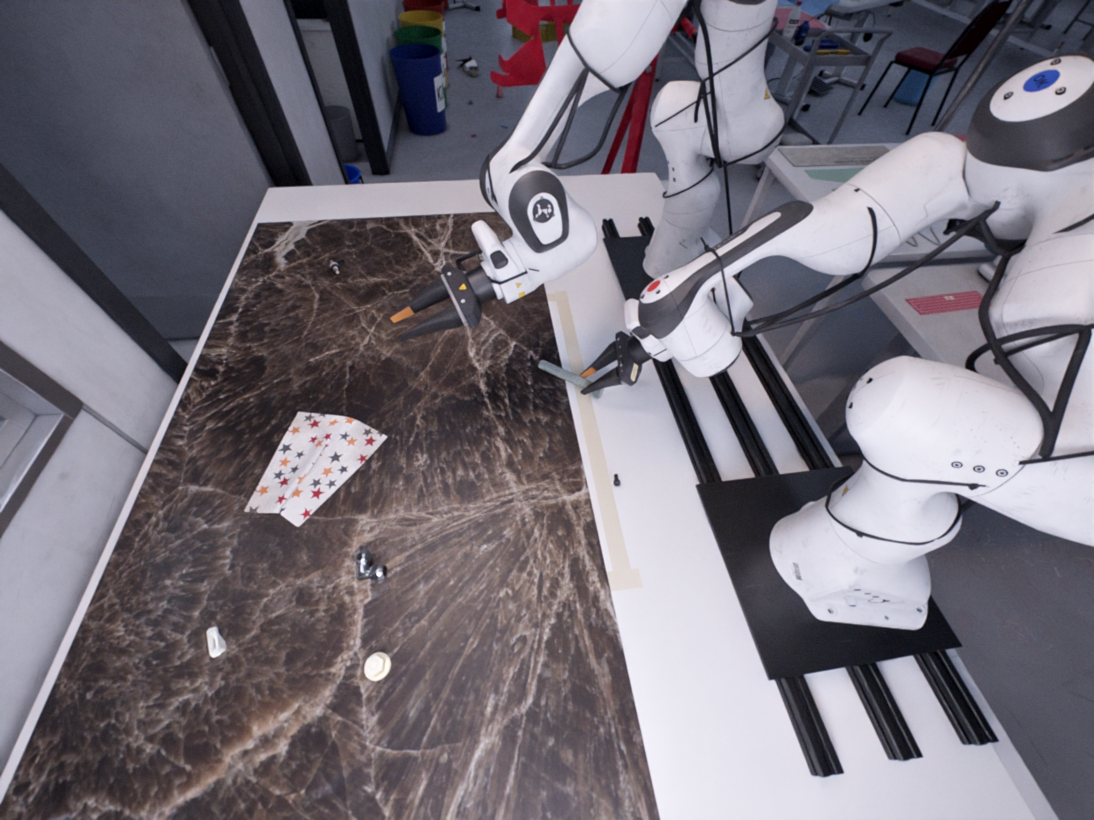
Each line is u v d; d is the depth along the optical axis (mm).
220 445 818
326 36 2974
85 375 749
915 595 594
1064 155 411
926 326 1276
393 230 1250
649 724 587
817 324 1747
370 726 575
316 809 526
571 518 754
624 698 602
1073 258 394
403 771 550
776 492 757
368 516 745
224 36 1343
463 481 790
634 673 622
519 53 1611
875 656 611
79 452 727
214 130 1497
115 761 547
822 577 611
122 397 818
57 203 1617
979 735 566
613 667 624
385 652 626
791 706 586
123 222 1700
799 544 639
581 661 627
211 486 769
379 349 975
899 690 619
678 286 609
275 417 859
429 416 872
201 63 1354
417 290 1098
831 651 613
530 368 955
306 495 763
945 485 423
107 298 790
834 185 1723
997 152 441
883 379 429
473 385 922
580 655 632
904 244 1491
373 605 663
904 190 526
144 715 575
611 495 784
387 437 840
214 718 575
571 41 547
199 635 632
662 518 761
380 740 567
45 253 699
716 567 714
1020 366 436
